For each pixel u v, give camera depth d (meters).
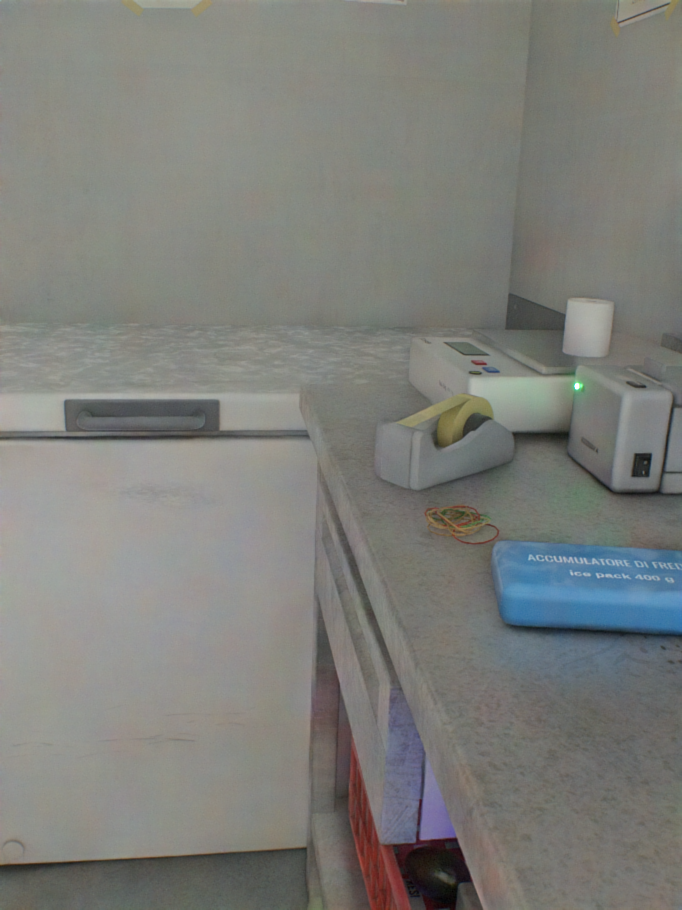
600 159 1.546
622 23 1.442
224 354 1.550
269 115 1.863
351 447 0.924
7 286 1.894
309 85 1.856
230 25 1.797
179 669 1.391
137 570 1.329
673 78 1.287
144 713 1.406
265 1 1.792
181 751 1.438
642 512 0.765
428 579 0.619
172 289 1.947
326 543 1.053
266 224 1.933
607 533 0.715
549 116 1.782
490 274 2.039
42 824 1.445
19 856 1.458
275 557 1.354
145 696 1.397
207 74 1.821
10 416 1.225
